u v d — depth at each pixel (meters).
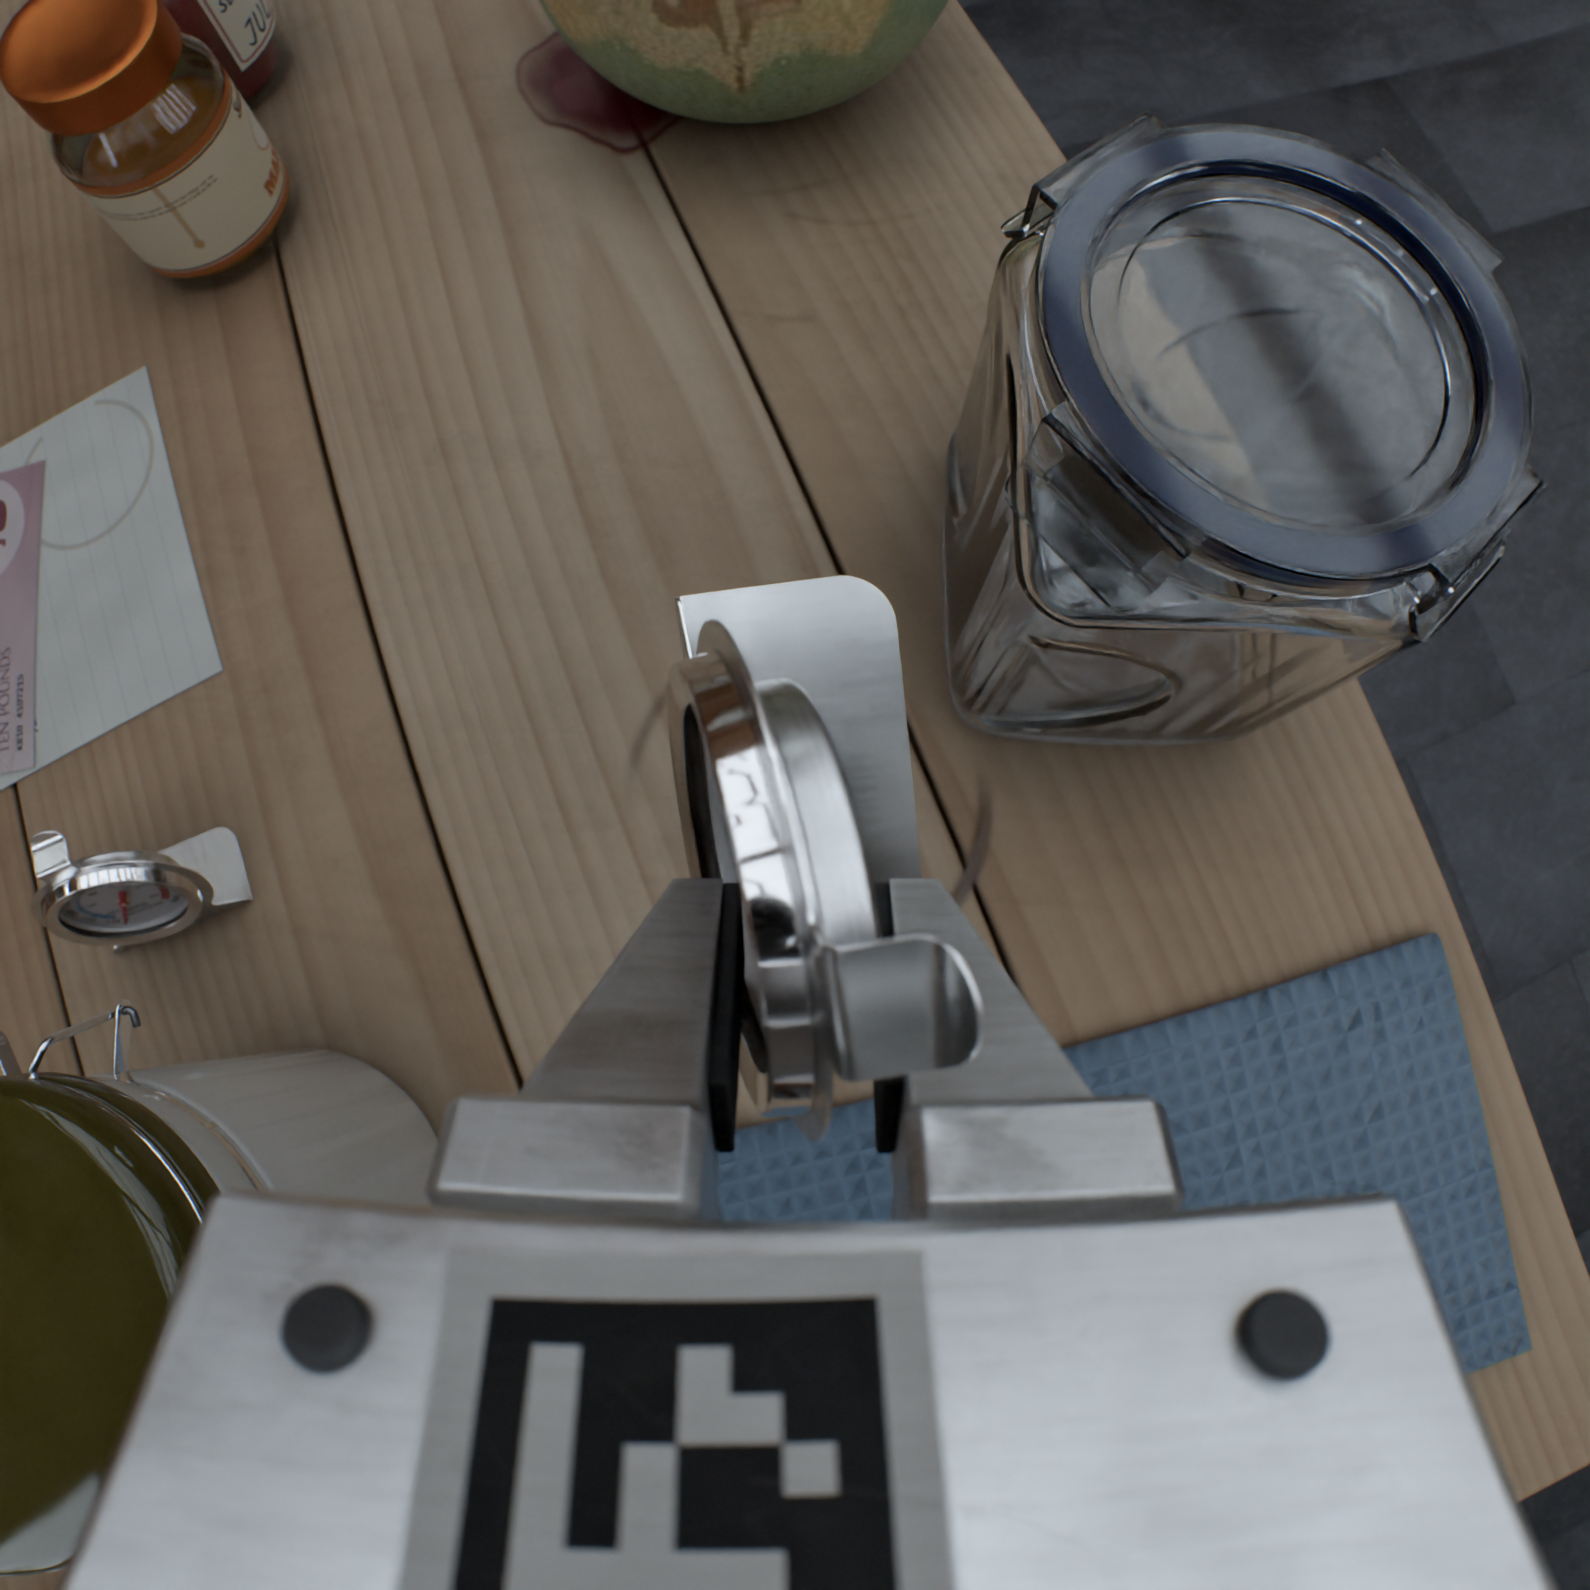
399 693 0.346
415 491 0.359
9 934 0.334
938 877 0.331
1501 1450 0.290
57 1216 0.170
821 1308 0.063
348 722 0.345
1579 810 1.069
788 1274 0.065
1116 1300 0.063
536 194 0.381
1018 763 0.337
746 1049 0.123
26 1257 0.168
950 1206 0.081
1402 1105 0.306
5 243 0.390
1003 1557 0.051
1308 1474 0.053
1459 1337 0.291
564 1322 0.062
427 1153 0.303
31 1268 0.168
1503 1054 0.315
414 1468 0.055
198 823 0.340
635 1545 0.052
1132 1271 0.064
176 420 0.369
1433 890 0.325
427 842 0.337
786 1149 0.312
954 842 0.340
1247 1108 0.310
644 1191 0.082
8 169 0.398
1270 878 0.328
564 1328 0.062
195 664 0.349
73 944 0.333
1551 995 1.033
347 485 0.360
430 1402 0.058
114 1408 0.163
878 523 0.352
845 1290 0.064
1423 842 0.328
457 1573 0.050
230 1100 0.229
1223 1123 0.310
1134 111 1.249
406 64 0.398
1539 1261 0.301
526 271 0.375
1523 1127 0.310
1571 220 1.213
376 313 0.374
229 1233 0.067
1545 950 1.042
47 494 0.365
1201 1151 0.309
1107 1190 0.080
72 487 0.365
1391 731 1.091
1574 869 1.057
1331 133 1.241
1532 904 1.052
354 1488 0.054
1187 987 0.323
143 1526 0.051
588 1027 0.101
